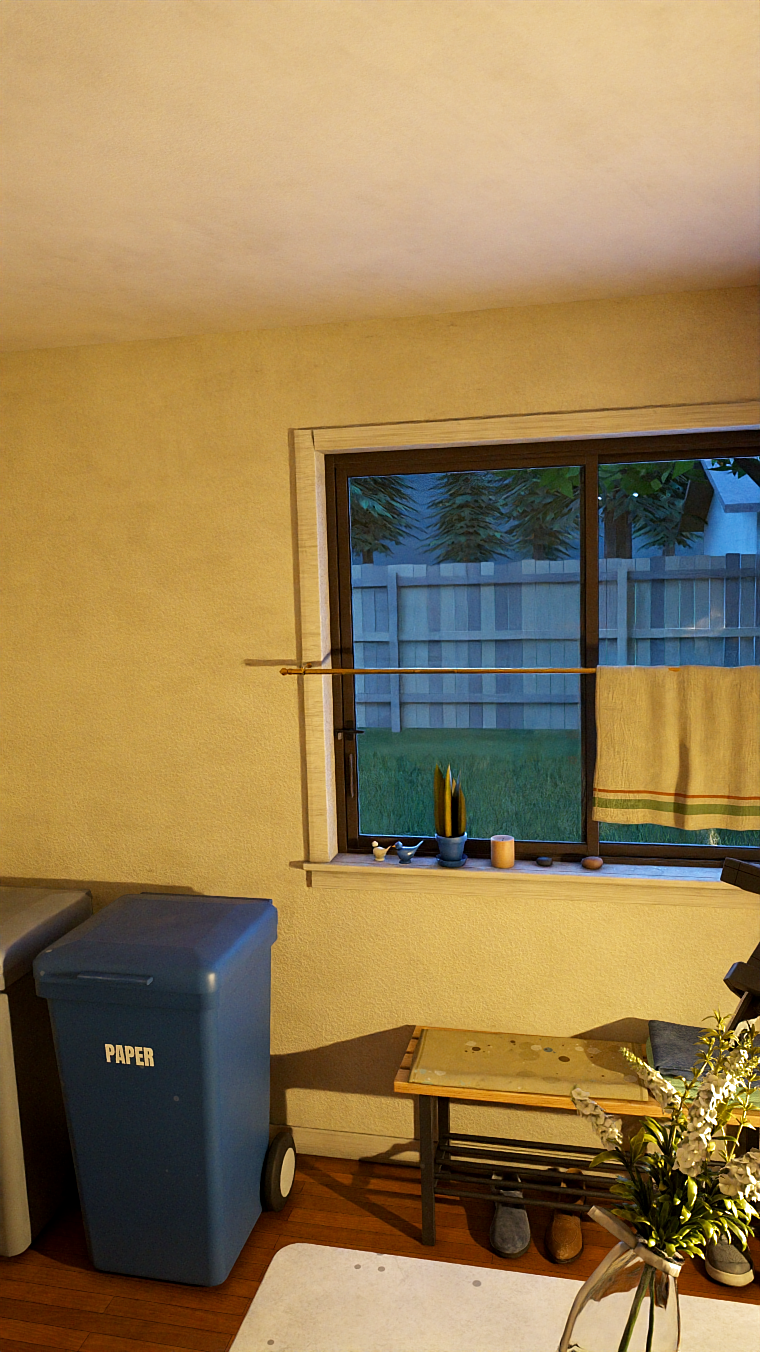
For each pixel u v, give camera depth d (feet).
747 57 4.245
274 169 5.279
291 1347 4.158
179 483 9.060
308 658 8.925
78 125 4.704
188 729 9.332
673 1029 8.279
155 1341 7.260
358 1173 9.216
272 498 8.873
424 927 9.025
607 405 8.121
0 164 5.119
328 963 9.287
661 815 8.116
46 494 9.381
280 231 6.237
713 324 7.864
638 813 8.169
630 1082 7.908
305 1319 4.312
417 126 4.815
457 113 4.690
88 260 6.699
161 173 5.290
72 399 9.204
